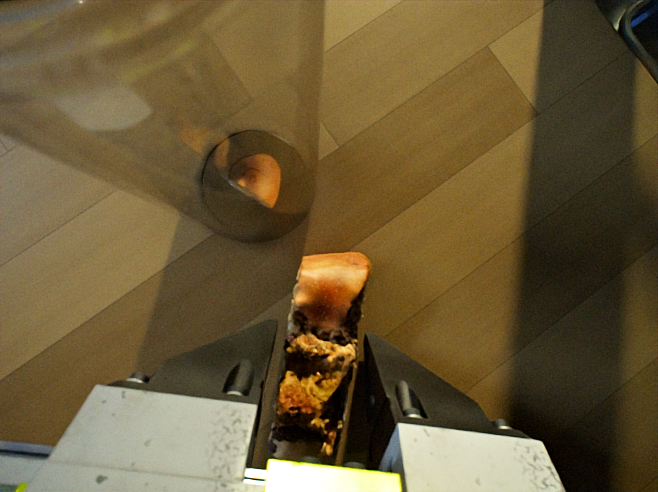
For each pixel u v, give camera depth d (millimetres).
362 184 182
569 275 183
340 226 180
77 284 172
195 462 88
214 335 173
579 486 176
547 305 182
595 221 186
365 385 154
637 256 185
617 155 189
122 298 173
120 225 175
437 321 179
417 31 188
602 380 180
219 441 93
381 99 185
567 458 177
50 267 172
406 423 109
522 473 100
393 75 186
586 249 185
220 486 84
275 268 177
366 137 183
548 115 188
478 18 190
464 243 182
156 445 90
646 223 187
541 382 179
